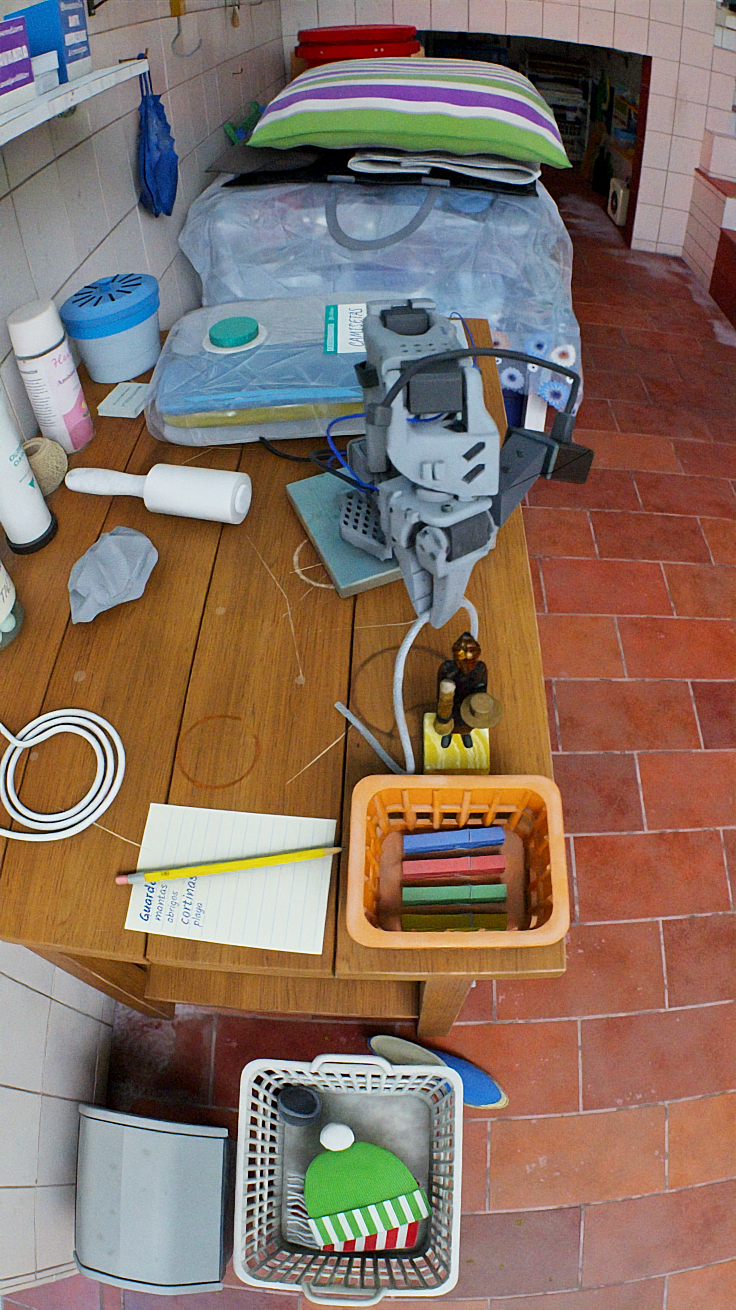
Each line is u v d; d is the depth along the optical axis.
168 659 0.646
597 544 1.760
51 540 0.740
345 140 1.145
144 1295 0.844
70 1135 0.900
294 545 0.719
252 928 0.509
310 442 0.813
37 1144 0.796
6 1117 0.732
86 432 0.822
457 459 0.408
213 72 1.380
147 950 0.499
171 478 0.711
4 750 0.595
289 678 0.631
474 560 0.450
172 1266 0.668
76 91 0.462
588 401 2.115
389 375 0.384
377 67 1.177
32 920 0.509
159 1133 0.771
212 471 0.714
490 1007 1.167
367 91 1.088
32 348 0.694
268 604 0.678
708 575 1.703
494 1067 1.105
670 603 1.652
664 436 2.022
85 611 0.662
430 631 0.656
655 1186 0.952
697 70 2.028
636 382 2.188
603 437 2.009
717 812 1.352
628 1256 0.877
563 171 3.704
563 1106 1.057
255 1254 0.810
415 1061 1.101
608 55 2.849
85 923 0.509
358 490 0.709
